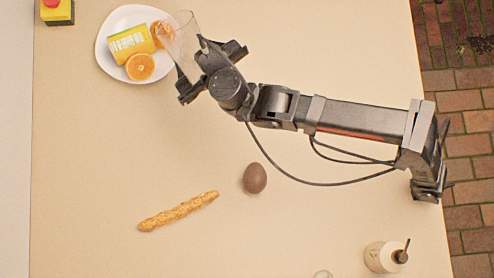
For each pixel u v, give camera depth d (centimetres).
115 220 114.6
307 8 127.6
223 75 84.2
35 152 117.7
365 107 80.9
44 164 117.1
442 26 207.4
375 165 118.9
